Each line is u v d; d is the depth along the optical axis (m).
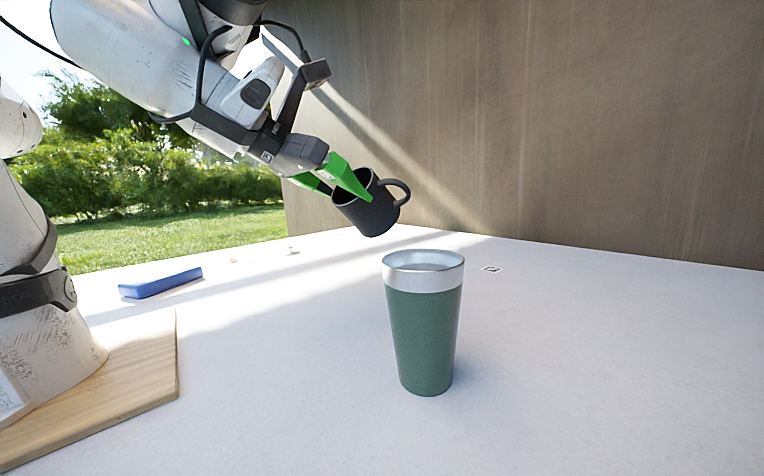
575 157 0.812
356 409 0.280
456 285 0.259
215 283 0.694
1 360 0.276
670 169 0.663
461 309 0.476
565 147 0.828
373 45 1.426
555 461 0.217
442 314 0.259
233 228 6.473
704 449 0.219
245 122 0.297
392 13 1.282
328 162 0.317
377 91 1.466
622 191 0.741
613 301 0.469
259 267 0.812
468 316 0.451
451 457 0.226
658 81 0.653
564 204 0.857
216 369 0.357
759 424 0.237
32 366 0.296
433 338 0.265
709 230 0.631
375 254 0.874
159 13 0.279
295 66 2.208
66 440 0.258
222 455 0.240
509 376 0.312
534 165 0.906
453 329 0.274
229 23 0.279
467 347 0.369
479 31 0.972
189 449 0.248
